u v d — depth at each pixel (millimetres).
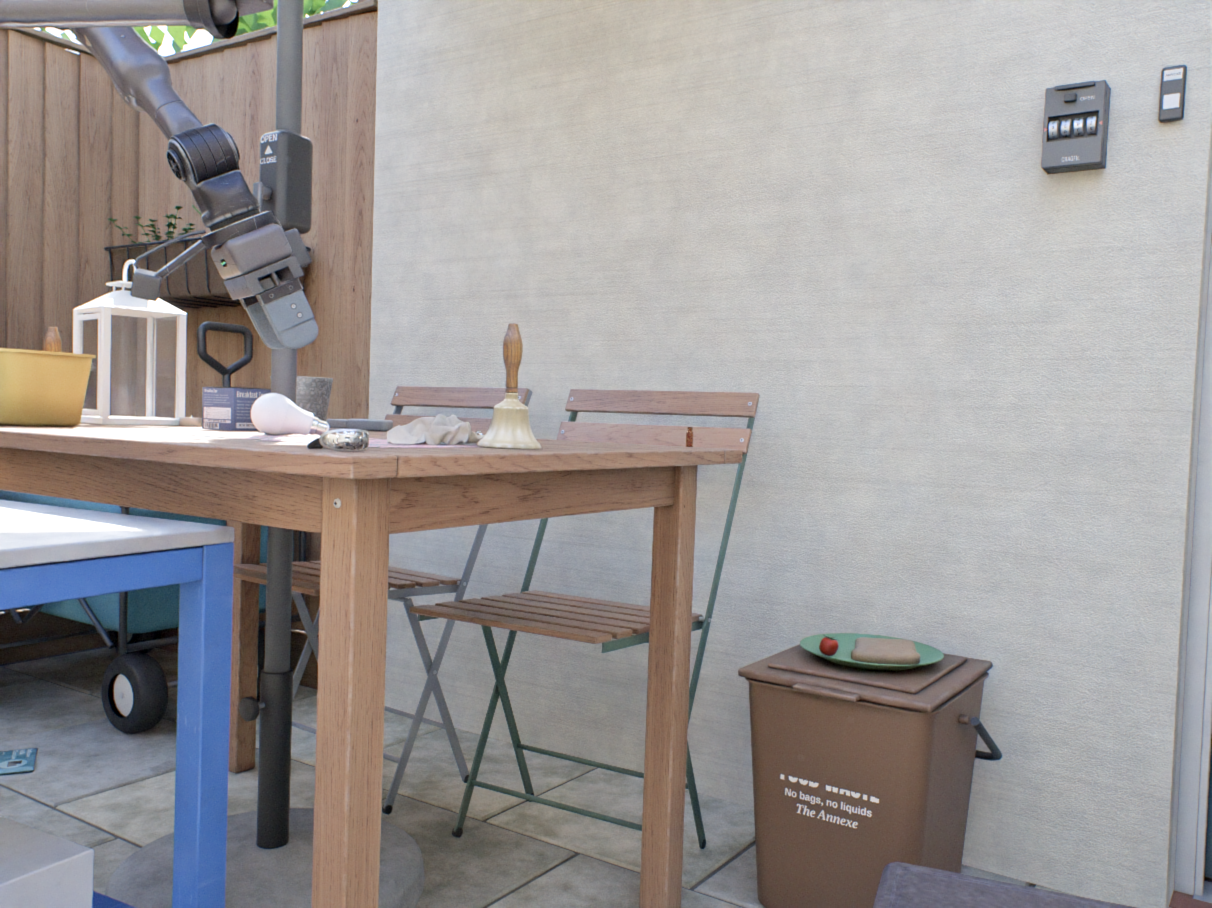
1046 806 1777
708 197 2124
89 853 1054
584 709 2319
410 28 2587
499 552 2452
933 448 1874
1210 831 1822
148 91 975
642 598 2229
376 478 980
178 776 1081
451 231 2522
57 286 3064
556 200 2342
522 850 1845
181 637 1075
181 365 1843
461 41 2494
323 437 1034
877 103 1923
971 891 1178
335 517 1037
